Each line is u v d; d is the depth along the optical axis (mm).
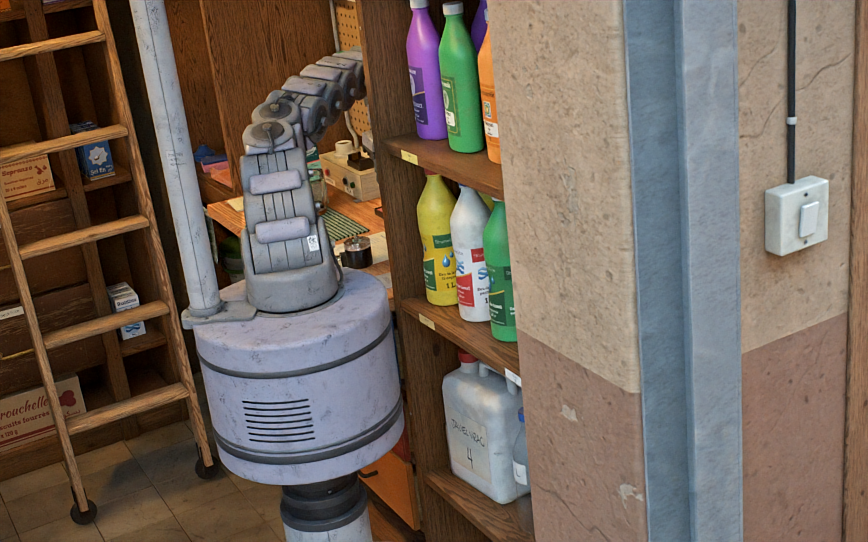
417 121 2199
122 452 3680
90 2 3322
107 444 3728
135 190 3534
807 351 1570
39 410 3602
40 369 3177
